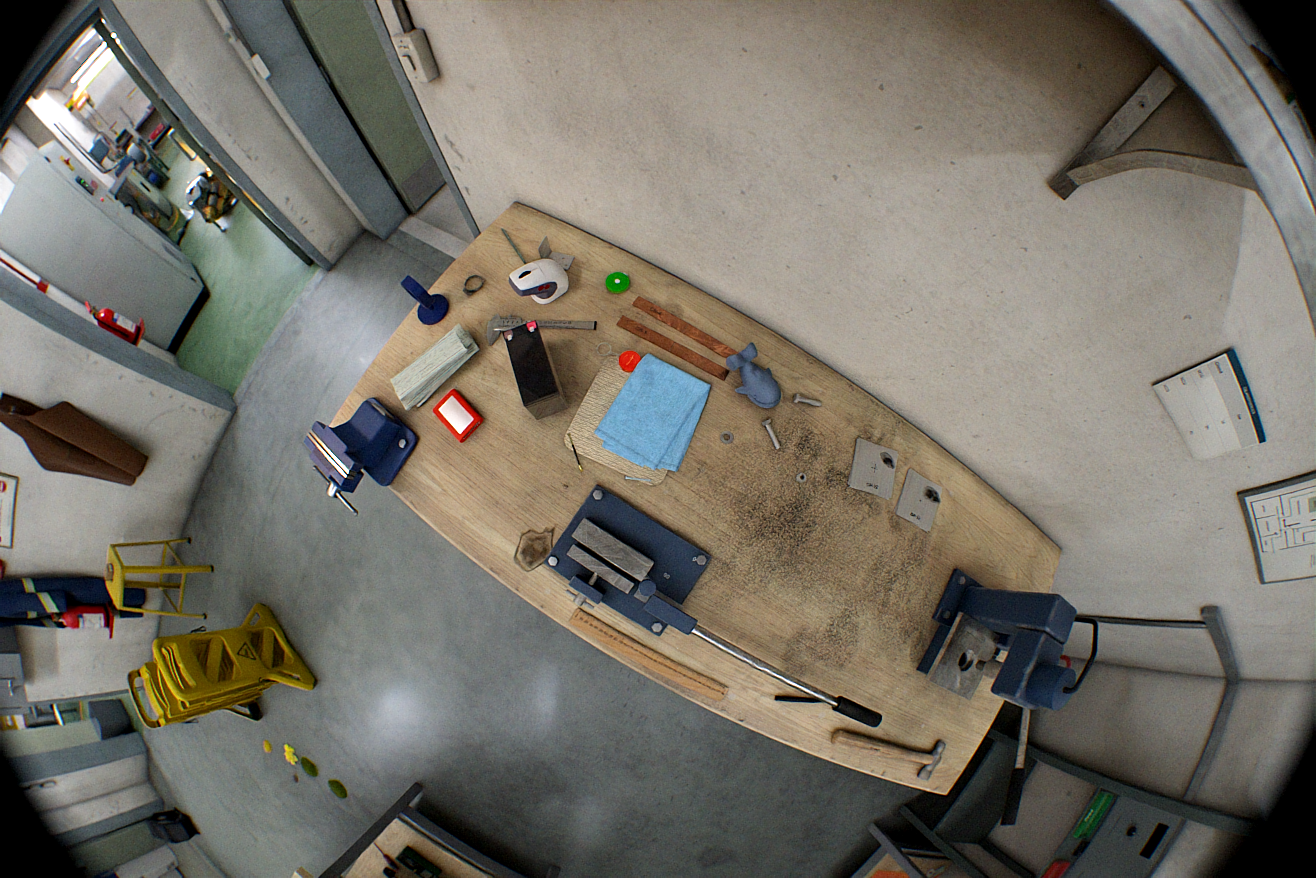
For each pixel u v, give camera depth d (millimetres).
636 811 1249
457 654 1405
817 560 698
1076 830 386
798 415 765
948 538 710
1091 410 395
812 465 742
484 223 1089
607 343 783
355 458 612
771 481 732
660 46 362
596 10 336
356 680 1332
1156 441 311
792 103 359
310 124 1033
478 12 378
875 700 628
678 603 662
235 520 1466
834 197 450
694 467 735
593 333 794
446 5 370
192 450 1377
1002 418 565
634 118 499
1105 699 852
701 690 634
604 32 368
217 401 1463
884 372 698
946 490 735
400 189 1710
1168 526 359
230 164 903
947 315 489
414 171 1713
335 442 599
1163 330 220
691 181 568
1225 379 155
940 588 684
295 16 652
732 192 545
